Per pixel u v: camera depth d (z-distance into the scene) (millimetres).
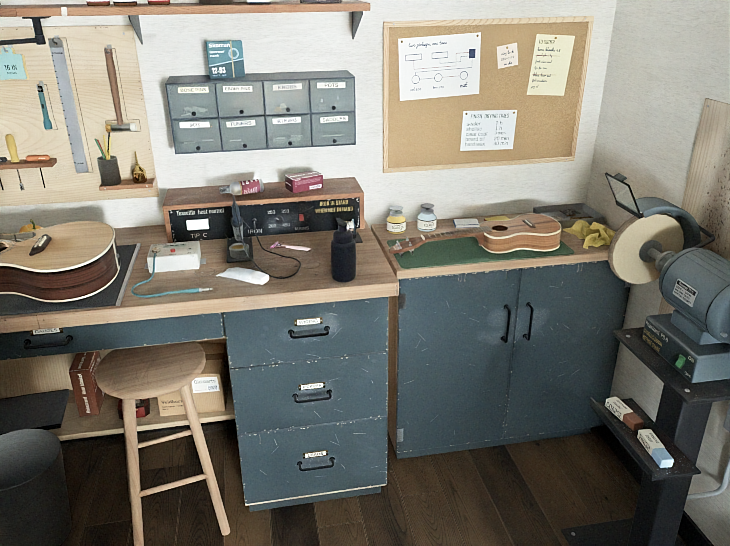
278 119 2088
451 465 2488
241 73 2081
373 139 2339
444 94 2305
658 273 1916
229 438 2643
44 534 2092
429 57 2239
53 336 1793
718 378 1597
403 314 2174
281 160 2309
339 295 1859
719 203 1863
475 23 2216
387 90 2257
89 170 2186
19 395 2457
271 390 2002
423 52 2228
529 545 2143
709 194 1900
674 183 2060
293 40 2145
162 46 2080
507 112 2376
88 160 2172
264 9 1888
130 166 2205
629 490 2364
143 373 1925
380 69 2238
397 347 2238
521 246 2217
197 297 1802
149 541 2173
